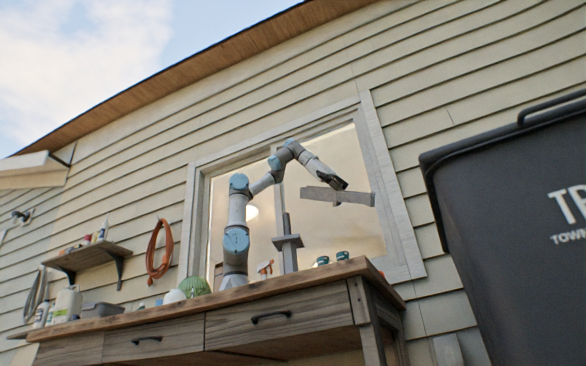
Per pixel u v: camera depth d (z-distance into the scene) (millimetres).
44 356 1345
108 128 3249
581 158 644
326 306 936
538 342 559
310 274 957
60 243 2734
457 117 1683
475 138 742
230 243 1114
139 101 3081
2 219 3497
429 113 1777
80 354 1260
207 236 2134
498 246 652
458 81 1786
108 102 3069
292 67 2441
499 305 622
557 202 632
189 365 1380
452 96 1749
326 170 1320
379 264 1532
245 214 1222
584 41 1567
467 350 1220
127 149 2937
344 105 2027
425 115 1782
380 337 919
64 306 2073
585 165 636
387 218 1598
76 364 1245
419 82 1888
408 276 1425
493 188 700
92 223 2659
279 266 1752
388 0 2320
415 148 1715
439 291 1358
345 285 939
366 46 2210
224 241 1115
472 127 1631
